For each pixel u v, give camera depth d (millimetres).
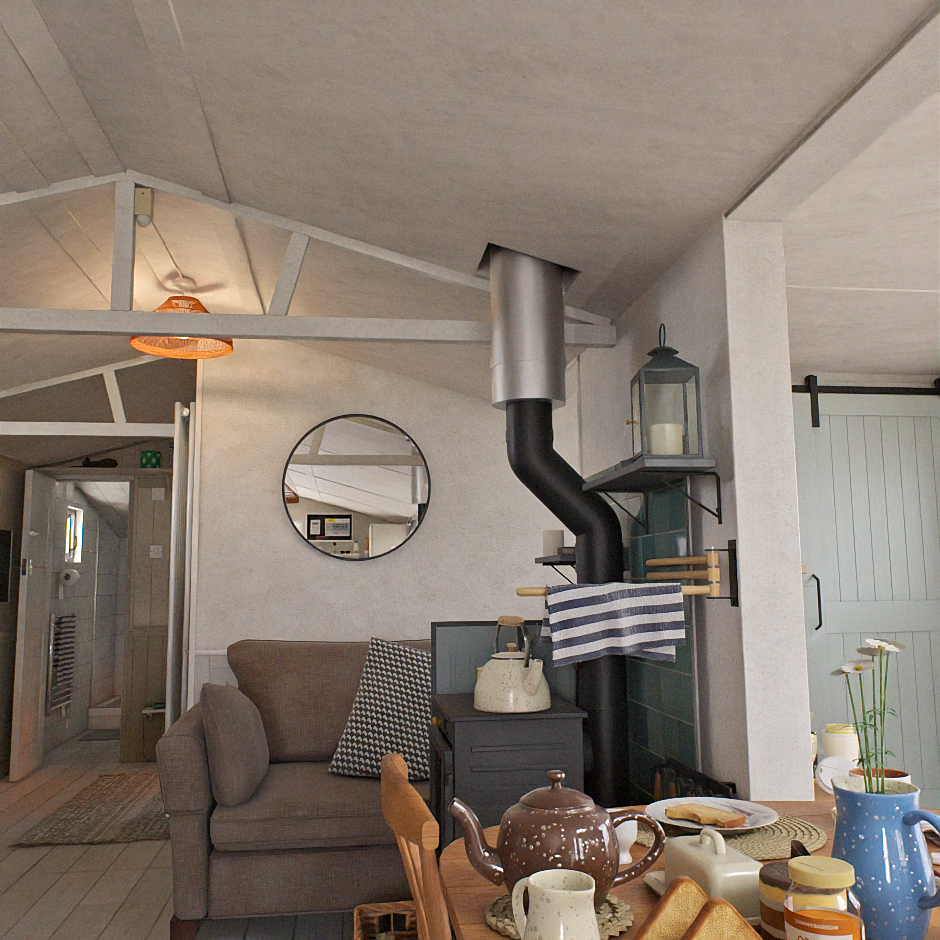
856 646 4138
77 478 6072
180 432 4031
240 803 2808
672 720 2117
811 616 4117
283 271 2595
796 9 1308
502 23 1513
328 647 3573
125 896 3344
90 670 7316
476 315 3002
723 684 1916
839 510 4212
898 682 4144
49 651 6111
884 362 4166
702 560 1892
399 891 2812
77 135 2322
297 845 2770
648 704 2287
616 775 2328
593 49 1516
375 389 4051
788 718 1788
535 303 2421
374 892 2801
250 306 3593
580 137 1788
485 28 1538
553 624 1791
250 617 3852
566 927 826
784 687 1795
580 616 1799
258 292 3403
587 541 2414
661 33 1433
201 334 2542
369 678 3316
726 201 1876
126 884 3479
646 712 2301
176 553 3924
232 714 2869
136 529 6087
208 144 2246
